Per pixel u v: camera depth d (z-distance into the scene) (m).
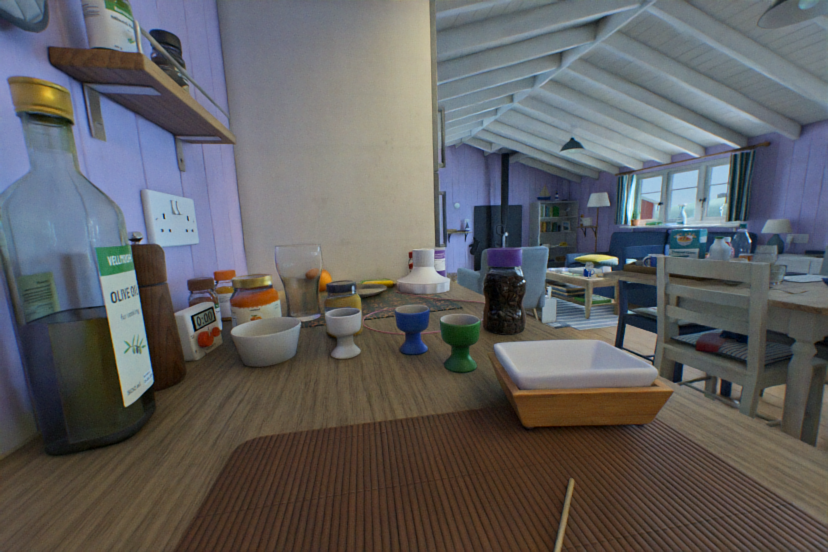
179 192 0.559
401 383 0.351
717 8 2.064
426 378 0.360
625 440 0.241
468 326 0.358
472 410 0.287
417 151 0.970
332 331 0.416
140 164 0.454
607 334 2.999
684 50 2.454
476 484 0.205
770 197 3.200
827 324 1.179
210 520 0.186
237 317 0.478
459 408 0.298
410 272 0.874
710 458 0.220
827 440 1.492
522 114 4.029
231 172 0.839
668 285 1.510
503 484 0.204
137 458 0.246
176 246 0.537
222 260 0.734
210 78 0.735
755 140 3.286
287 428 0.277
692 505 0.184
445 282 0.830
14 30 0.286
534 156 5.006
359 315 0.427
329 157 0.919
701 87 2.663
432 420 0.275
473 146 5.479
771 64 2.292
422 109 0.956
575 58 2.619
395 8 0.900
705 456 0.222
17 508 0.203
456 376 0.363
